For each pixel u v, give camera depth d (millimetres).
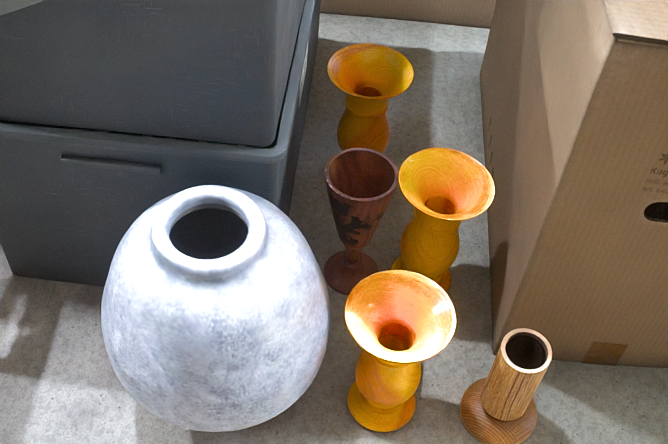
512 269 1047
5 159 954
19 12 792
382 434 1029
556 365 1109
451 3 1538
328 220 1245
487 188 1041
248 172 938
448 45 1536
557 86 892
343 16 1571
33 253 1093
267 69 826
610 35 725
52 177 972
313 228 1234
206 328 788
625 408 1071
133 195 985
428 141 1367
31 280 1138
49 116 900
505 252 1103
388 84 1189
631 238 913
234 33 793
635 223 894
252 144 906
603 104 772
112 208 1007
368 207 1018
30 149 938
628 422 1058
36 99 881
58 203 1008
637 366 1113
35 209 1021
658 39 711
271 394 851
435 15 1562
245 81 839
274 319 812
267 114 872
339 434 1025
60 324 1097
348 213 1033
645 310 1011
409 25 1567
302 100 1251
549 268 963
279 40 833
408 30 1556
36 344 1074
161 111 880
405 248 1107
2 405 1012
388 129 1236
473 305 1164
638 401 1079
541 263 957
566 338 1070
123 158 937
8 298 1116
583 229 908
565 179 851
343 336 1118
